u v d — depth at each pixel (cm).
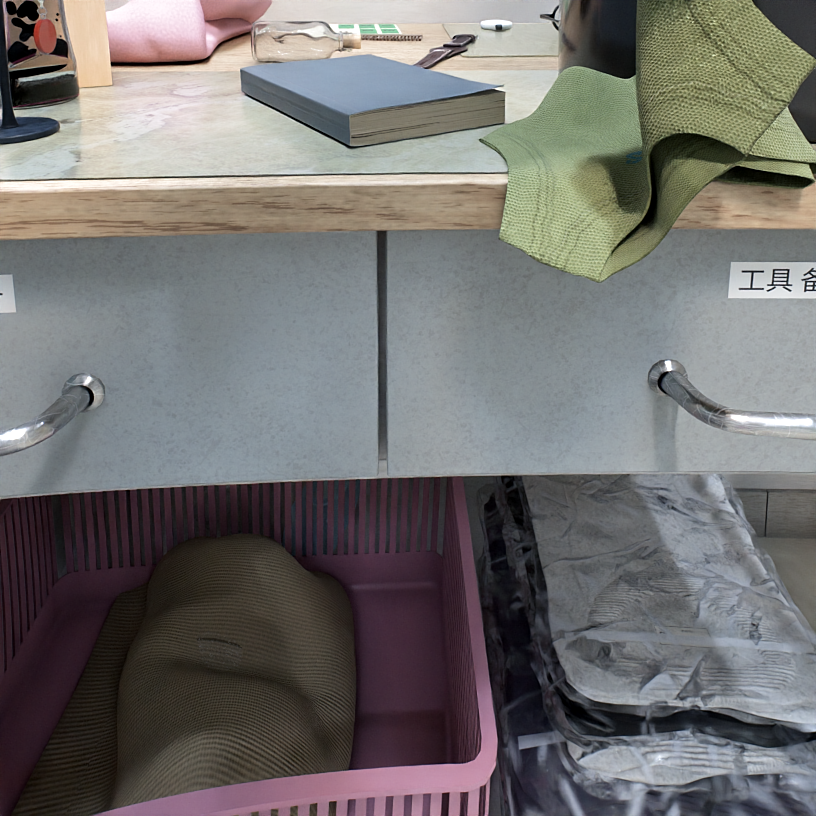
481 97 44.6
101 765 80.1
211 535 96.1
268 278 37.8
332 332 38.6
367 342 38.8
